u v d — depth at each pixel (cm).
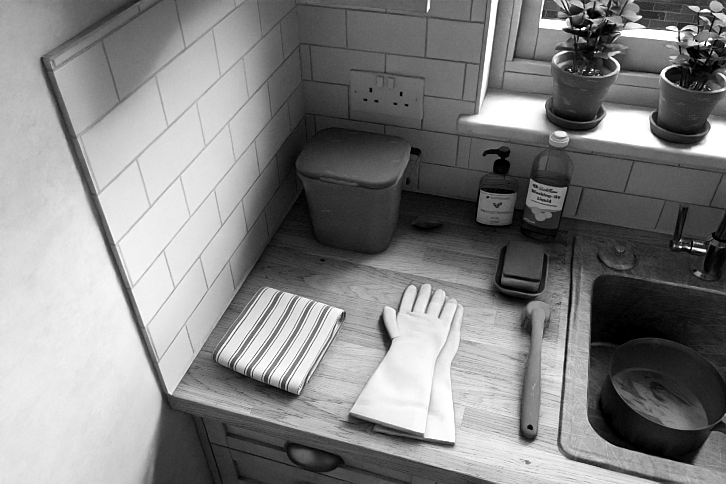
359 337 103.0
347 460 100.7
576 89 108.5
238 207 106.4
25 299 63.9
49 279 66.7
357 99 122.7
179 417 101.3
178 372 96.5
